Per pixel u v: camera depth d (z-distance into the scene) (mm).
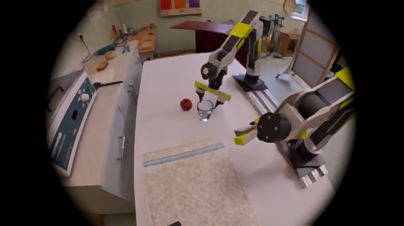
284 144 565
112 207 656
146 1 2079
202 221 400
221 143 615
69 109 411
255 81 839
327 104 232
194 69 1066
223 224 391
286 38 2687
